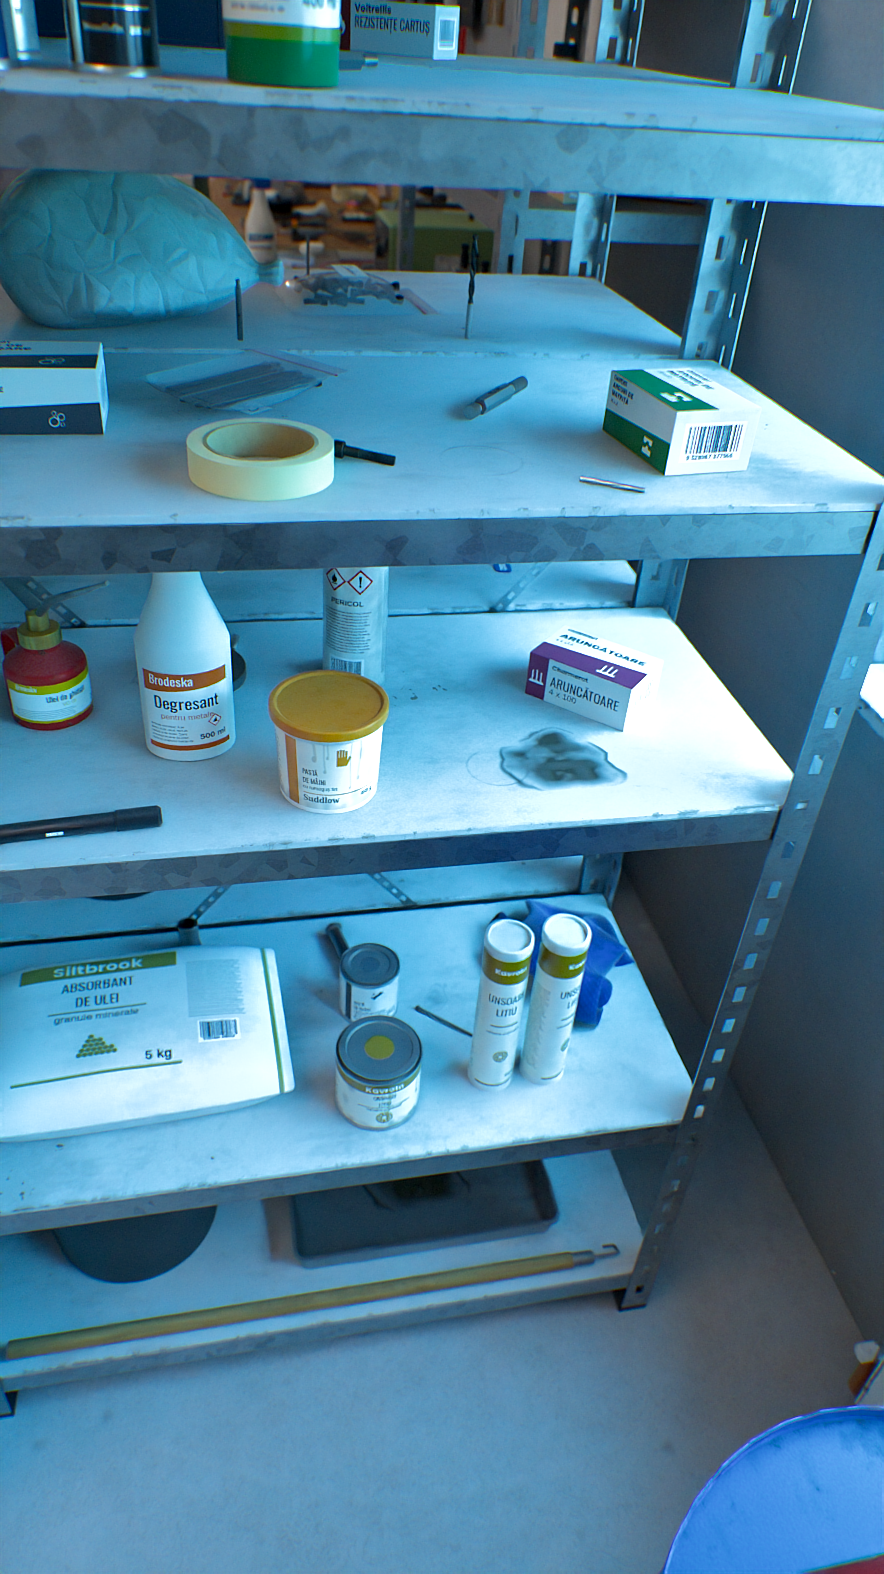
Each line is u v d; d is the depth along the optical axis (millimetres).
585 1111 1248
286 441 790
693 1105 1229
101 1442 1327
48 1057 1160
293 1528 1266
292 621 1198
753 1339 1483
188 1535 1253
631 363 1084
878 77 1277
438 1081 1270
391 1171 1195
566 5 2280
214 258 1059
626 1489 1322
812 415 1462
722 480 820
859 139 646
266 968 1326
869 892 1404
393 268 2647
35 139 566
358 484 765
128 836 878
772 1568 704
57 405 796
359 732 868
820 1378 1446
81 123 565
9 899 862
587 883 1548
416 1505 1293
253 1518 1271
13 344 823
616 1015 1372
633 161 629
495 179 620
